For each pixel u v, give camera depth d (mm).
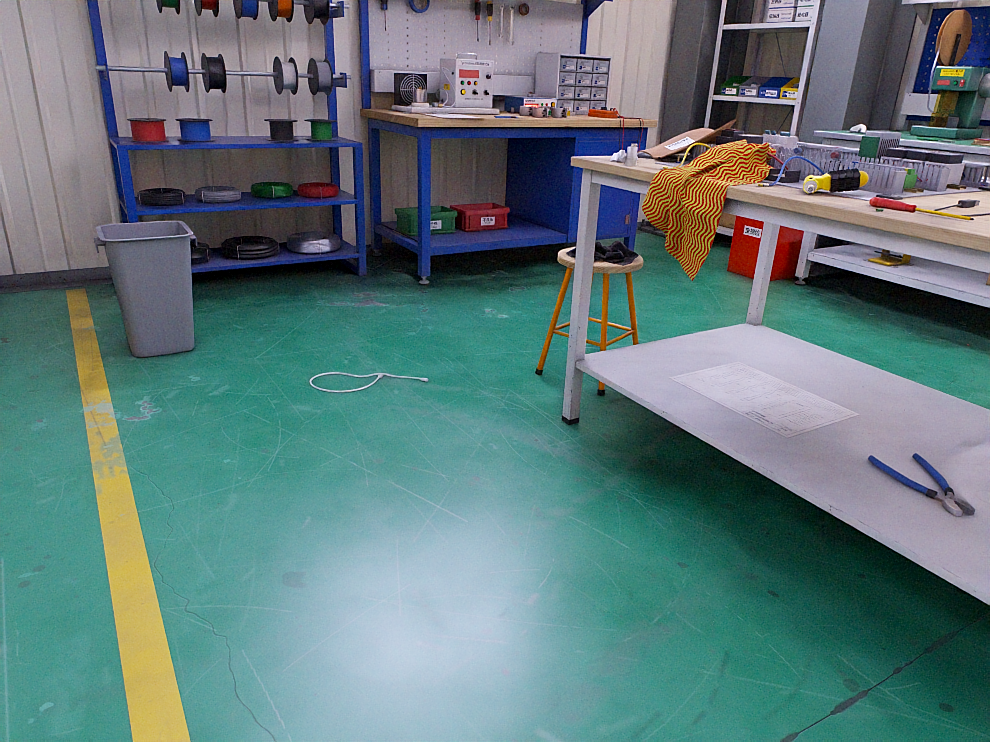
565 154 3957
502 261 4227
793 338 2470
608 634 1424
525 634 1415
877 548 1729
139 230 2700
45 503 1761
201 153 3610
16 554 1578
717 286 3903
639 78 4839
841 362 2272
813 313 3509
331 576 1552
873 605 1537
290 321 3085
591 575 1591
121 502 1777
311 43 3697
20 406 2239
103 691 1247
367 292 3530
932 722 1258
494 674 1318
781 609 1513
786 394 2016
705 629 1449
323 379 2528
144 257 2499
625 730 1216
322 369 2611
